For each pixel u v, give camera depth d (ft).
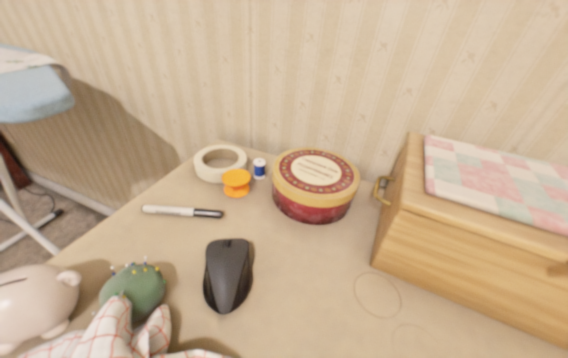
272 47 1.576
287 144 1.951
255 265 1.128
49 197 4.610
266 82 1.728
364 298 1.033
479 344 0.918
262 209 1.423
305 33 1.453
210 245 1.117
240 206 1.432
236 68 1.762
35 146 4.013
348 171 1.415
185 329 0.899
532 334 0.946
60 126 3.296
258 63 1.674
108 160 3.280
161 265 1.099
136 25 1.905
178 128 2.367
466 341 0.923
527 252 0.786
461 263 0.919
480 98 1.286
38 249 3.716
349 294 1.043
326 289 1.055
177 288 1.020
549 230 0.784
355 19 1.316
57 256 1.104
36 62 1.674
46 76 1.486
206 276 1.007
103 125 2.863
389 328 0.944
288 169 1.394
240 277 0.969
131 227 1.261
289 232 1.297
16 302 0.736
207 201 1.449
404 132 1.537
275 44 1.558
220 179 1.580
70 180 4.215
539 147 1.300
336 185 1.301
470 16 1.132
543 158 1.320
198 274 1.075
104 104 2.631
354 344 0.893
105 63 2.277
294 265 1.140
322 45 1.451
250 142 2.096
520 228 0.793
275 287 1.049
